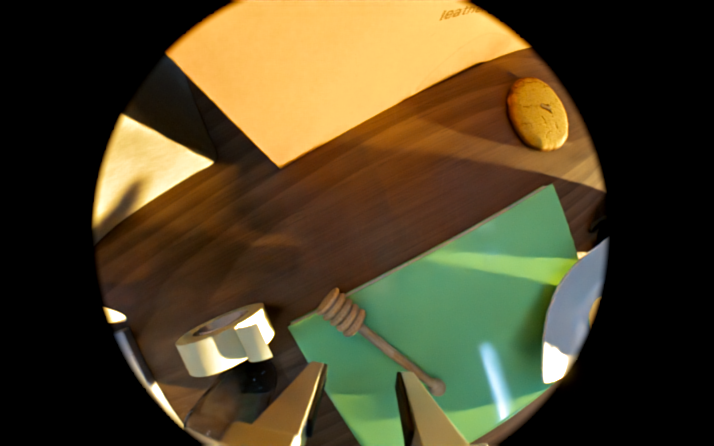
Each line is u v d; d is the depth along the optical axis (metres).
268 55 0.064
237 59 0.059
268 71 0.071
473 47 0.129
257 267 0.159
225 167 0.157
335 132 0.152
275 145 0.123
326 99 0.108
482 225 0.156
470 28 0.103
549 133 0.156
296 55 0.071
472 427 0.158
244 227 0.158
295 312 0.160
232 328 0.111
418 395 0.079
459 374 0.156
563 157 0.169
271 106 0.090
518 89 0.156
